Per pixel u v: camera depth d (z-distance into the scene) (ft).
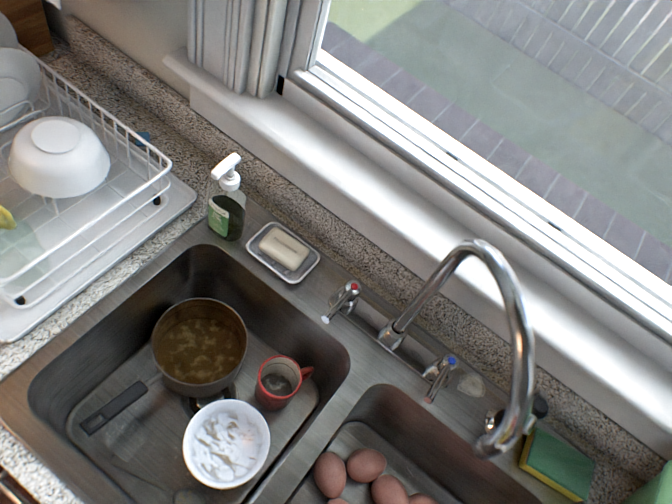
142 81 3.377
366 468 3.088
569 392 2.831
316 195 3.068
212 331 3.497
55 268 2.553
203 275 3.385
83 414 3.062
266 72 2.768
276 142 2.798
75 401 3.033
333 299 3.068
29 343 2.587
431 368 2.921
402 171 2.782
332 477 3.018
